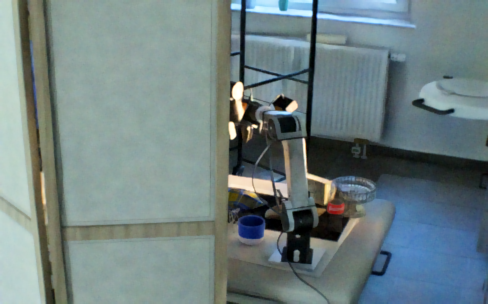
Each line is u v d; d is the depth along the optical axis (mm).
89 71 1736
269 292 2153
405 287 3397
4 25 1755
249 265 2226
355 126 4737
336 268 2217
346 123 4750
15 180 1932
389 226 2555
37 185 1842
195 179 1881
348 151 4944
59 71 1726
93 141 1805
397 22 4570
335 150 4956
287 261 2199
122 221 1899
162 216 1909
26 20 1684
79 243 1906
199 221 1927
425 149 4777
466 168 4717
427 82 4615
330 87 4698
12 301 2184
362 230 2446
